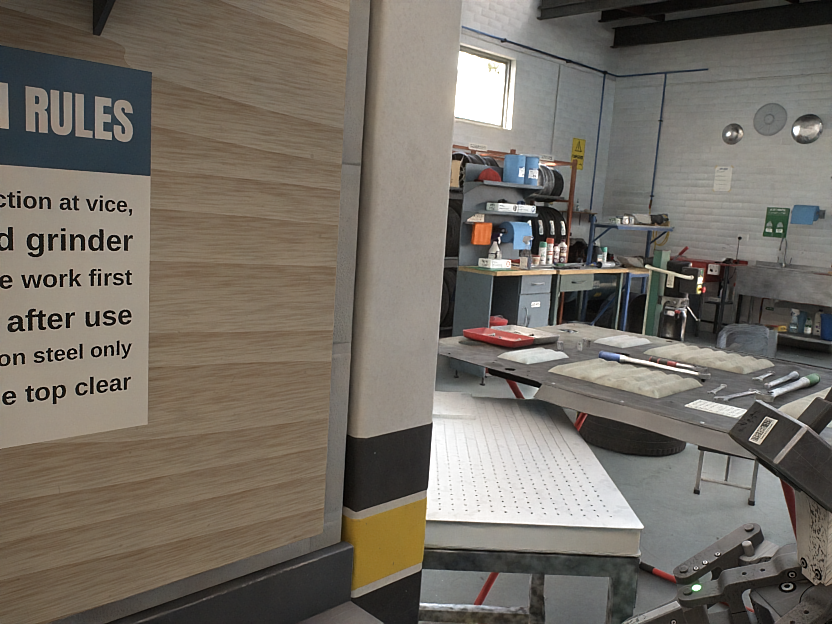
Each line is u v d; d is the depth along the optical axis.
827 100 8.329
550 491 1.523
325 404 0.795
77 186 0.582
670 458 4.321
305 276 0.750
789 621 0.341
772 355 3.721
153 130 0.618
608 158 10.328
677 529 3.334
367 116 0.815
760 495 3.825
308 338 0.765
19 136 0.548
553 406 2.177
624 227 7.150
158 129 0.621
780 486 3.978
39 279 0.573
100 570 0.646
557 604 2.627
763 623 0.373
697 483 3.780
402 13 0.802
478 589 2.693
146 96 0.609
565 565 1.379
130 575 0.667
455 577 2.769
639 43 9.643
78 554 0.630
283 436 0.763
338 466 0.859
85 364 0.609
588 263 6.987
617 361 2.379
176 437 0.677
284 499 0.777
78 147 0.578
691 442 1.703
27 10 0.539
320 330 0.775
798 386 2.123
